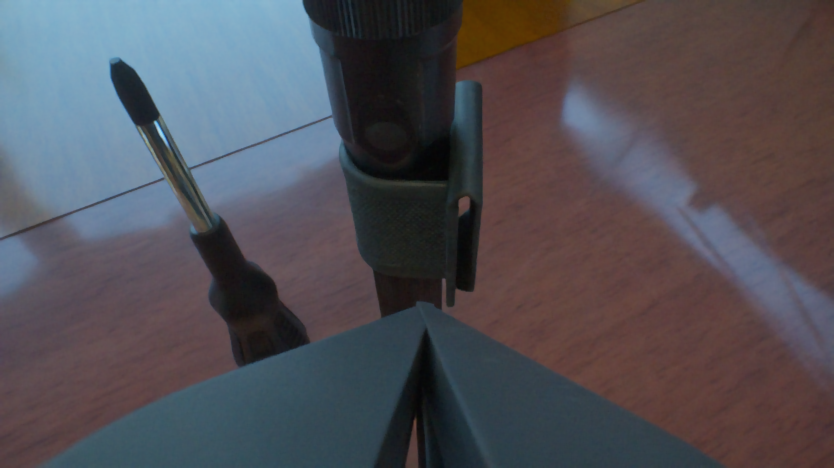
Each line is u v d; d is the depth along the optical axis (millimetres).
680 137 307
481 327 240
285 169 307
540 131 316
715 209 274
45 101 356
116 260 273
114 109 347
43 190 305
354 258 266
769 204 274
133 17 417
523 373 60
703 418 211
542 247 265
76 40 401
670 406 214
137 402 226
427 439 75
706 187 283
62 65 381
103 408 225
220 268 154
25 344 246
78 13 425
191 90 356
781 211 271
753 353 226
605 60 355
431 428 76
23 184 309
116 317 252
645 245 263
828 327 232
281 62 370
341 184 298
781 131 306
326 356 60
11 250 281
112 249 278
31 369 238
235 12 414
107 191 302
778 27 368
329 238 275
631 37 369
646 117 319
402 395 54
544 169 297
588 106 328
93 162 318
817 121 310
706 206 276
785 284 245
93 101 354
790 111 316
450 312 245
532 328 238
